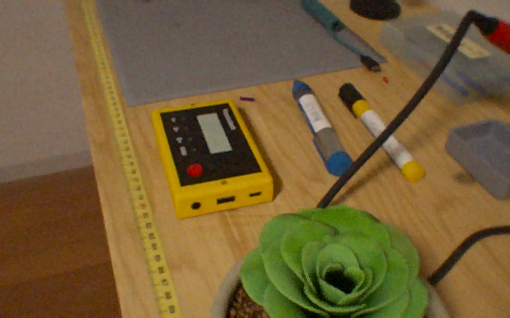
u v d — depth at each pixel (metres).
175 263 0.323
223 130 0.393
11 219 1.371
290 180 0.385
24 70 1.304
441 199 0.370
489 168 0.366
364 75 0.508
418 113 0.456
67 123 1.437
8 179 1.483
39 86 1.343
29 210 1.398
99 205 1.414
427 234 0.344
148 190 0.376
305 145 0.419
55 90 1.365
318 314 0.186
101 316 1.140
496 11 0.560
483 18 0.295
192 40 0.562
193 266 0.322
